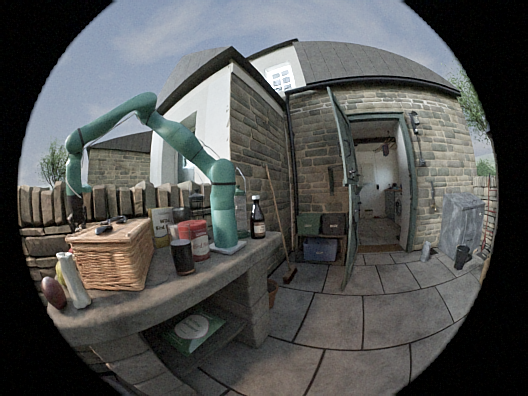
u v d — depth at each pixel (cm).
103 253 18.5
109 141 242.8
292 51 225.5
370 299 84.4
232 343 65.3
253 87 149.9
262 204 157.1
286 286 137.2
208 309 68.0
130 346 12.7
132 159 319.7
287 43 222.3
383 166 374.1
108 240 19.1
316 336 65.0
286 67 253.6
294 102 222.4
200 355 33.8
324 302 101.0
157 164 198.6
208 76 141.8
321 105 200.3
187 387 16.0
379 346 34.1
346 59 148.4
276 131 202.6
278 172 199.0
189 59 138.9
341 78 163.3
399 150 161.0
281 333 74.0
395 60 96.8
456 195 71.5
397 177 347.7
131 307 16.0
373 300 81.5
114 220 29.4
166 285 27.3
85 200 32.2
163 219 55.9
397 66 99.4
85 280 13.4
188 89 159.1
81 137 19.8
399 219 256.3
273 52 249.0
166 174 197.8
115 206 46.0
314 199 216.7
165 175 196.3
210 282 34.0
